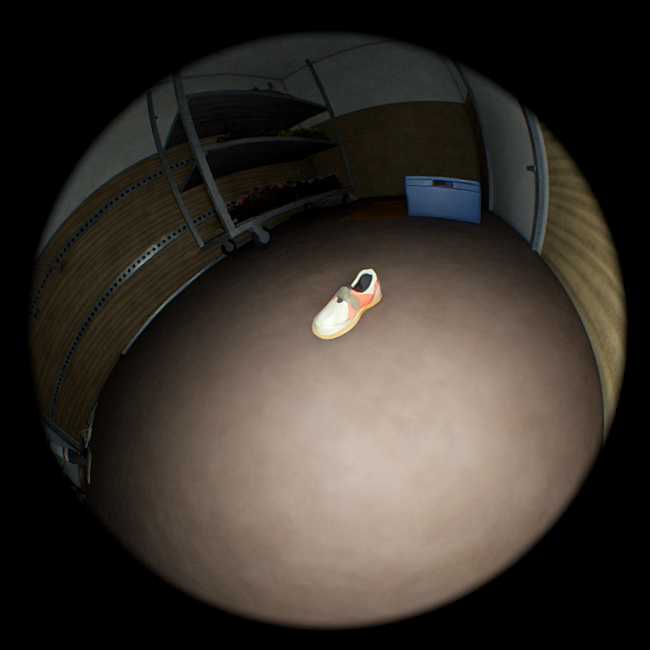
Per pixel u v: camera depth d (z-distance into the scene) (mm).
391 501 104
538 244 262
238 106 324
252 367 272
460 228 496
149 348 495
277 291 433
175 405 250
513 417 104
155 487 115
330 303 281
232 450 175
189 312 564
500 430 105
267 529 96
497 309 210
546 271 212
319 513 109
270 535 90
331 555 68
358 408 186
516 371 136
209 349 344
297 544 81
